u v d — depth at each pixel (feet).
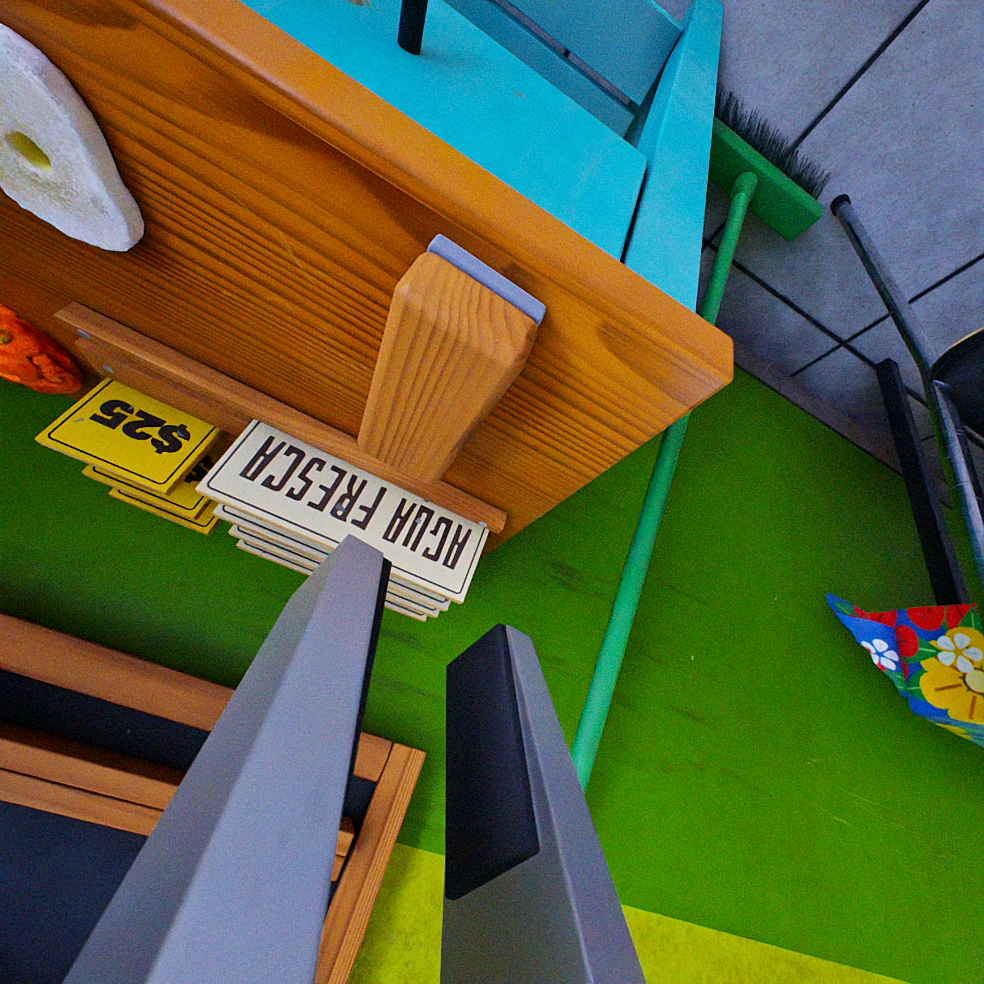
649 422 0.628
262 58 0.399
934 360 1.626
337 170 0.452
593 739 1.209
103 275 0.723
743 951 1.449
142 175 0.531
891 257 2.456
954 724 1.811
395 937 1.103
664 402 0.587
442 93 0.558
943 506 3.550
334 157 0.442
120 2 0.383
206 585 1.235
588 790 1.447
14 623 0.966
